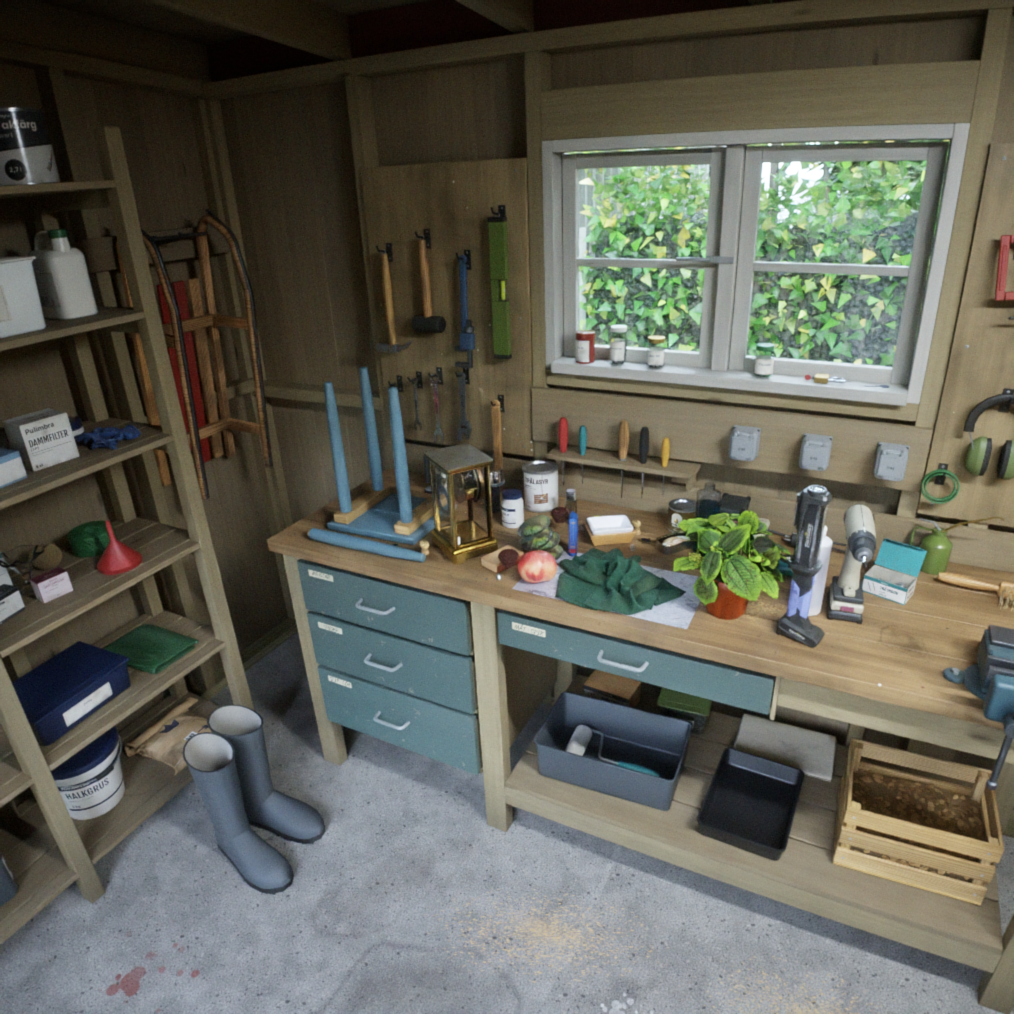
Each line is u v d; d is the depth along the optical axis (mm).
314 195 2331
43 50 1823
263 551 3003
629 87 1710
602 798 1986
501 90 1921
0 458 1638
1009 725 1175
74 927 1885
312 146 2261
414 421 2368
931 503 1761
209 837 2162
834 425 1789
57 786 1953
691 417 1955
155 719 2466
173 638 2254
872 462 1781
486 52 1830
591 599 1685
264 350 2712
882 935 1655
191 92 2249
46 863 1920
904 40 1480
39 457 1747
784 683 1508
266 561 3029
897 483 1773
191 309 2350
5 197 1735
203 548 2126
